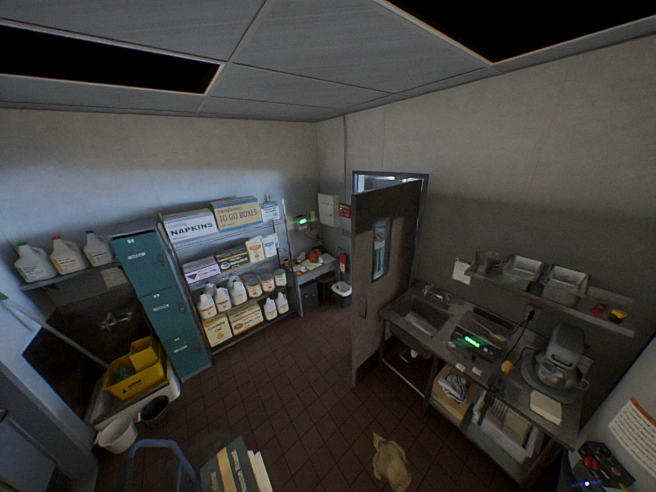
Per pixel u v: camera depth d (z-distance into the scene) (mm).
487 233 1576
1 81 991
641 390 900
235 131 2290
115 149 1775
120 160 1811
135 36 699
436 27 747
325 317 3056
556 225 1271
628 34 876
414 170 1904
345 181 2661
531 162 1283
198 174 2191
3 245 1514
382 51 904
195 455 1702
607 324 1006
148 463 1672
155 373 2047
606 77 999
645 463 879
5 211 1524
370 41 815
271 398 2073
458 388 1739
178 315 2028
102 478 1606
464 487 1468
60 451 1499
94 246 1722
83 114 1619
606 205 1102
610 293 1157
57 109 1519
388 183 3521
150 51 791
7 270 1478
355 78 1220
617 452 970
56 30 639
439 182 1755
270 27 691
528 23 754
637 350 1152
